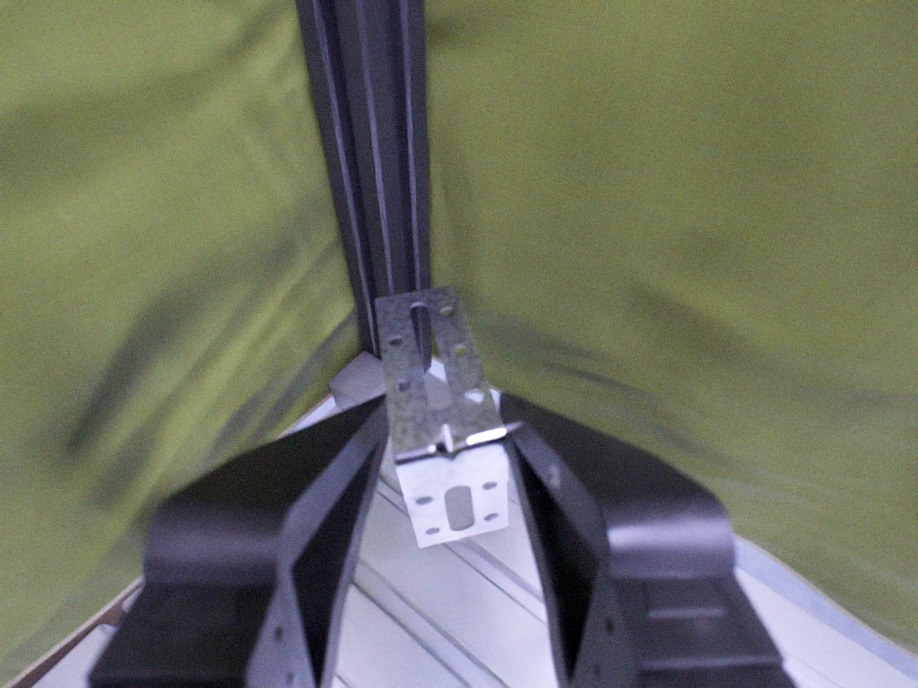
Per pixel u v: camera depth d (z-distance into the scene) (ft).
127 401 0.555
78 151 0.408
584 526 0.255
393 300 0.551
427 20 0.519
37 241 0.410
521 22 0.469
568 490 0.278
